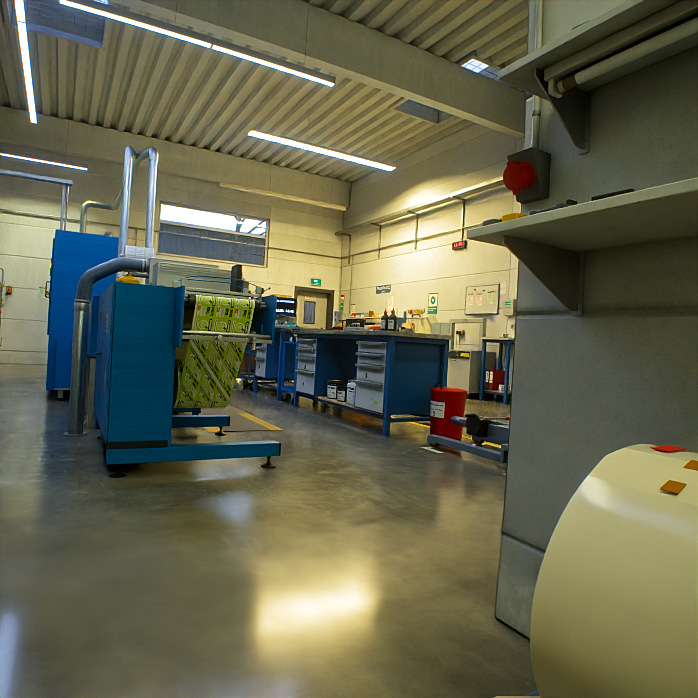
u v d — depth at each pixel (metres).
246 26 5.815
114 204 9.819
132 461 2.683
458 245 9.366
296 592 1.548
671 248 1.072
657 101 1.108
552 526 1.300
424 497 2.636
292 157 11.524
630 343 1.145
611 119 1.207
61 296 5.276
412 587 1.624
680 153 1.061
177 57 7.577
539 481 1.345
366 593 1.567
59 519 2.001
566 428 1.282
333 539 1.996
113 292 2.617
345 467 3.191
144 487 2.511
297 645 1.269
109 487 2.469
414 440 4.262
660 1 0.908
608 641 0.635
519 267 1.443
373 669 1.188
